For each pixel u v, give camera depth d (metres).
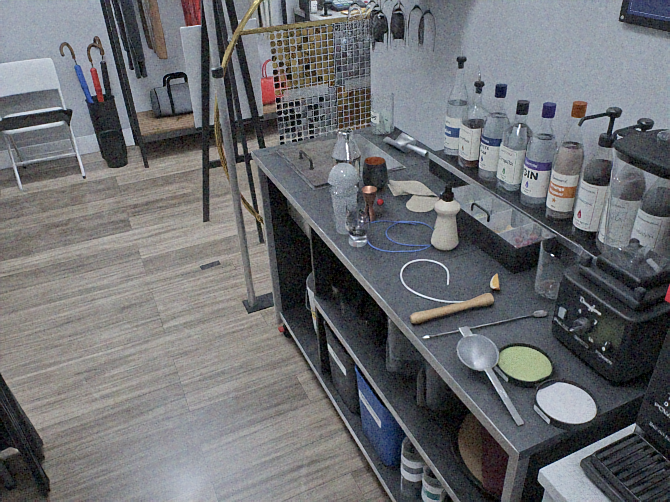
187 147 4.656
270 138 4.756
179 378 2.449
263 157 2.094
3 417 1.756
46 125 3.915
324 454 2.095
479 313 1.297
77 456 2.127
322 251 1.927
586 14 1.359
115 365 2.531
